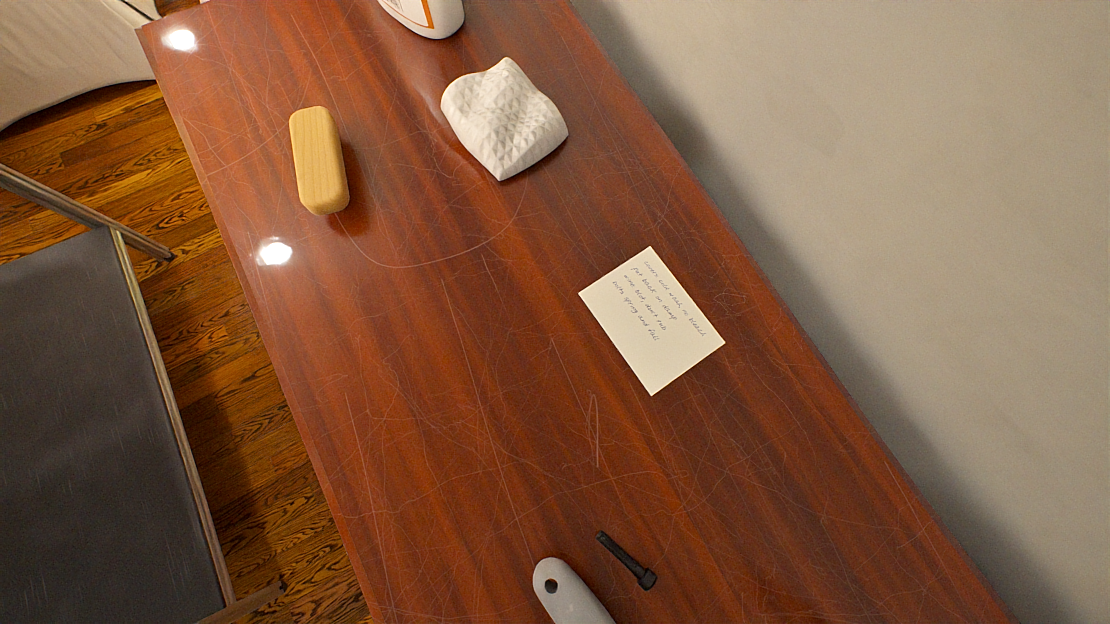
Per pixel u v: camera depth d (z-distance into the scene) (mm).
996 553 403
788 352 393
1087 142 228
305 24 485
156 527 1017
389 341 398
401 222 426
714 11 392
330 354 395
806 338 401
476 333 399
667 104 518
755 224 479
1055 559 356
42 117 1550
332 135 413
